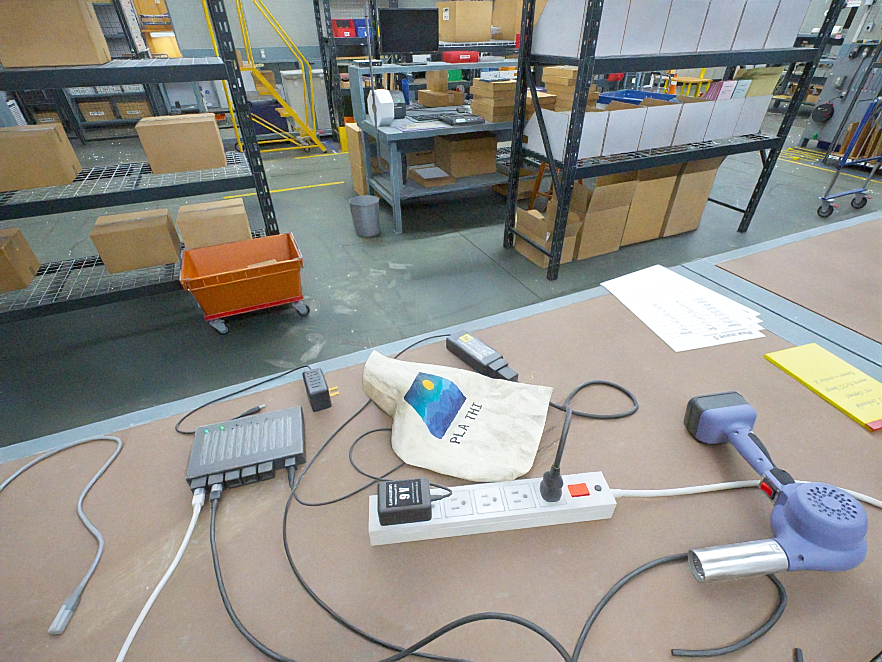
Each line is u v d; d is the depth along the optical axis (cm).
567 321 96.2
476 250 332.1
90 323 254.9
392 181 336.1
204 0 450.5
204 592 51.0
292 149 596.0
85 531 57.2
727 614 48.8
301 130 579.9
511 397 72.9
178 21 494.9
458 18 378.1
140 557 54.4
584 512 56.7
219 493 59.4
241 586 51.5
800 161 530.4
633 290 106.5
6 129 226.5
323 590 51.1
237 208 281.2
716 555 50.1
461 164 388.0
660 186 318.8
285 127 609.8
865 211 393.2
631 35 238.5
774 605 49.5
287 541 55.9
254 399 77.0
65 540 56.2
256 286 235.5
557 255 281.7
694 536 56.1
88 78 194.8
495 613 39.1
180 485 62.8
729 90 288.2
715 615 48.7
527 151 289.8
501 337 91.5
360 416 73.5
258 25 526.2
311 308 266.7
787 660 45.3
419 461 64.6
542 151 276.8
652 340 90.3
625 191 297.8
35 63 202.8
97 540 56.2
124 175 265.5
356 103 356.2
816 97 734.9
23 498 61.2
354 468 65.0
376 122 319.3
